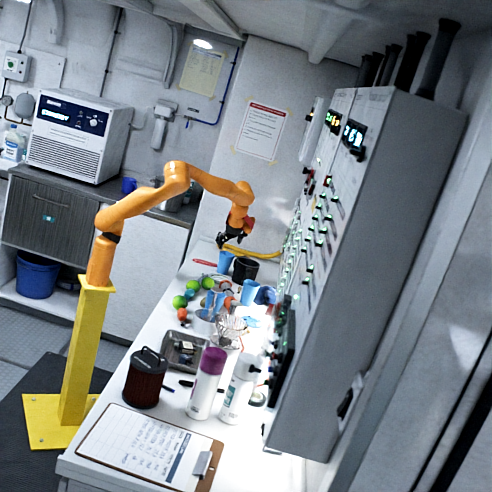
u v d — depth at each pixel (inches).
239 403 56.96
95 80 135.16
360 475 36.08
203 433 55.11
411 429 34.77
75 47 133.23
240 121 110.12
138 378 54.96
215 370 55.02
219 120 135.54
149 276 123.54
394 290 39.38
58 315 129.31
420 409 34.31
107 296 91.11
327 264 40.98
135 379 55.12
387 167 36.99
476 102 34.99
